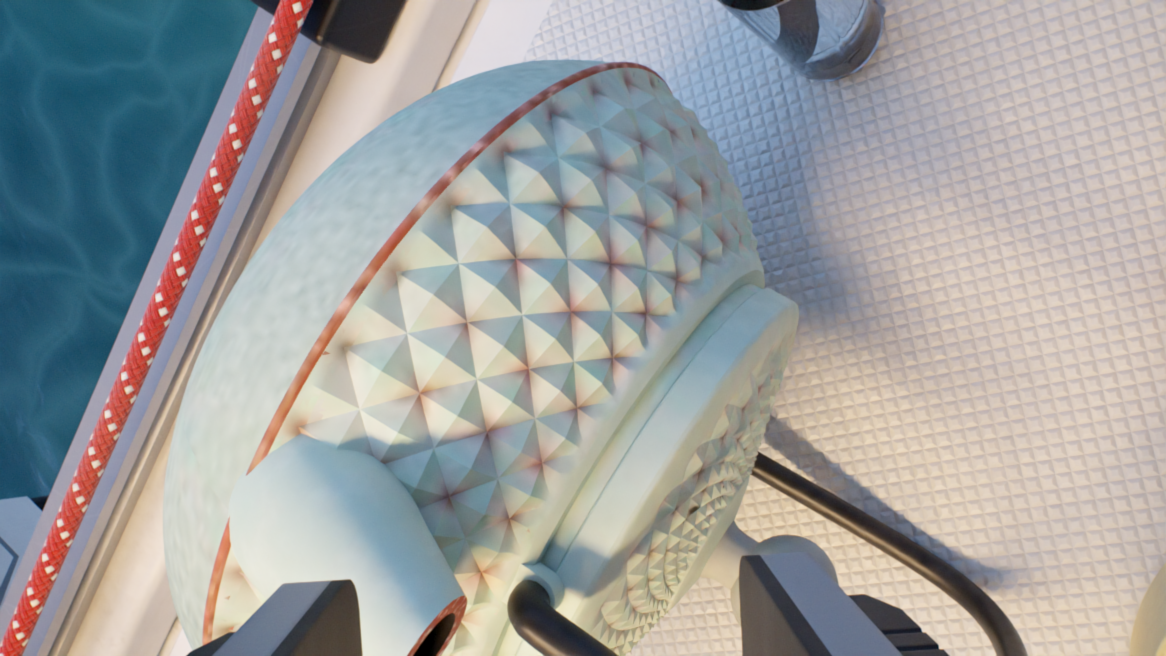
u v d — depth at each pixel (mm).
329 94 398
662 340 180
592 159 180
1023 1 267
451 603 145
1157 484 253
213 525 166
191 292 403
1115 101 257
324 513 150
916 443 280
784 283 297
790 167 296
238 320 171
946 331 276
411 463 161
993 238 270
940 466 277
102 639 462
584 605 174
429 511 164
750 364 190
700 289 190
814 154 293
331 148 397
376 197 168
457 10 391
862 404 287
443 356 159
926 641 85
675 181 194
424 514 164
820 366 292
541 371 167
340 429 159
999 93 270
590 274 171
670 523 187
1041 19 265
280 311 164
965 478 274
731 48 305
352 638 101
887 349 283
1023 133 267
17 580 456
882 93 284
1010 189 268
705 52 308
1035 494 266
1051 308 264
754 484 302
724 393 183
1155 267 253
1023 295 267
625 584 185
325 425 159
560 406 169
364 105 390
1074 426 261
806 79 294
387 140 179
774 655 87
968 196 273
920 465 279
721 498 209
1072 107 261
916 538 280
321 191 178
